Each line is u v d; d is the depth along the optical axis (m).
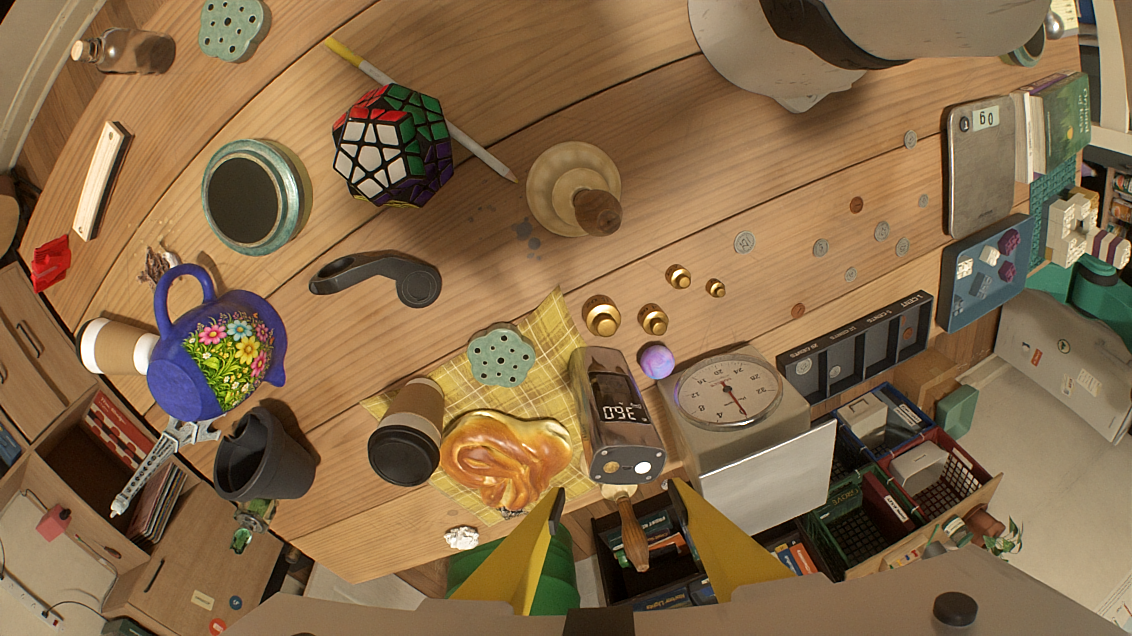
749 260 0.375
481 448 0.402
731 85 0.283
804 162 0.325
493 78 0.264
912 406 1.393
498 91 0.270
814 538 1.409
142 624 0.777
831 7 0.144
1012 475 1.179
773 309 0.410
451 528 0.539
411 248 0.328
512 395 0.424
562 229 0.327
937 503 1.314
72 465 0.902
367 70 0.238
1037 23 0.074
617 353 0.402
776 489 0.333
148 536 0.945
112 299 0.286
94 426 0.989
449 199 0.311
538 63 0.262
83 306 0.278
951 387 1.325
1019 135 0.298
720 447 0.333
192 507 1.132
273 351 0.333
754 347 0.417
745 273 0.382
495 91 0.270
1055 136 0.266
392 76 0.250
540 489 0.460
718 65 0.268
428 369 0.396
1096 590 0.659
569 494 0.523
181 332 0.237
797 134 0.310
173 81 0.202
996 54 0.101
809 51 0.192
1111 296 0.571
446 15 0.232
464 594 0.076
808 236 0.367
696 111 0.294
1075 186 0.329
